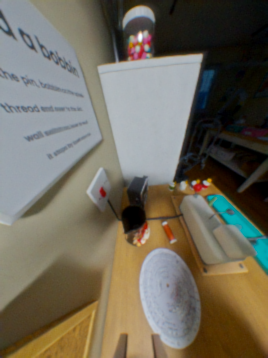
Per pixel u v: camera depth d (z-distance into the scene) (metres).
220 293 0.182
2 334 0.051
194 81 0.266
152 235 0.295
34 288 0.071
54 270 0.090
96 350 0.138
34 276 0.072
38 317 0.071
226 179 1.457
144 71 0.251
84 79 0.181
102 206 0.200
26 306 0.064
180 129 0.362
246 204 1.063
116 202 0.361
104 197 0.206
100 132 0.253
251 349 0.132
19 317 0.060
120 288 0.204
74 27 0.154
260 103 2.203
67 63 0.126
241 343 0.137
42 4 0.095
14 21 0.066
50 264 0.087
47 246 0.086
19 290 0.062
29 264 0.070
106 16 0.379
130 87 0.275
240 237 0.158
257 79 2.200
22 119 0.070
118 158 0.468
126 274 0.223
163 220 0.333
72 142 0.130
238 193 1.207
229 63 2.163
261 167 0.950
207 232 0.206
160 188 0.470
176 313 0.167
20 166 0.067
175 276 0.210
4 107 0.060
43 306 0.075
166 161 0.465
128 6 1.054
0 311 0.052
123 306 0.182
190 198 0.290
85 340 0.107
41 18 0.088
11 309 0.057
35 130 0.080
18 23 0.069
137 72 0.253
